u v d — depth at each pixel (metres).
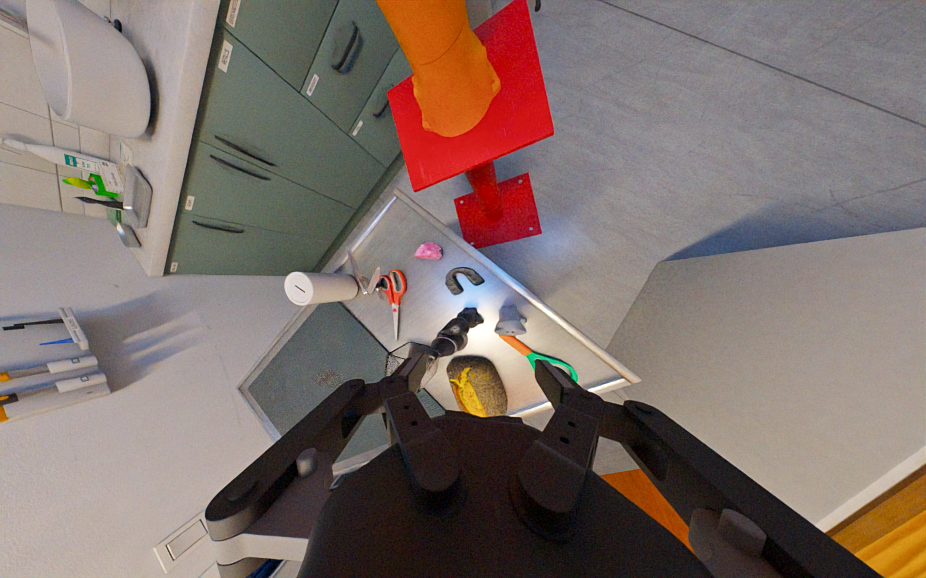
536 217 0.997
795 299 0.398
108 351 0.664
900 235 0.311
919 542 0.241
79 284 0.750
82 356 0.601
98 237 0.913
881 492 0.259
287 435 0.062
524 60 0.354
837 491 0.281
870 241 0.337
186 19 0.470
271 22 0.538
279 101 0.674
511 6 0.348
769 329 0.418
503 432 0.063
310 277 0.345
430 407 0.407
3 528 0.399
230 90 0.597
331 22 0.594
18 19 0.527
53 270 0.736
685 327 0.608
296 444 0.058
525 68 0.356
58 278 0.728
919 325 0.271
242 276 1.233
